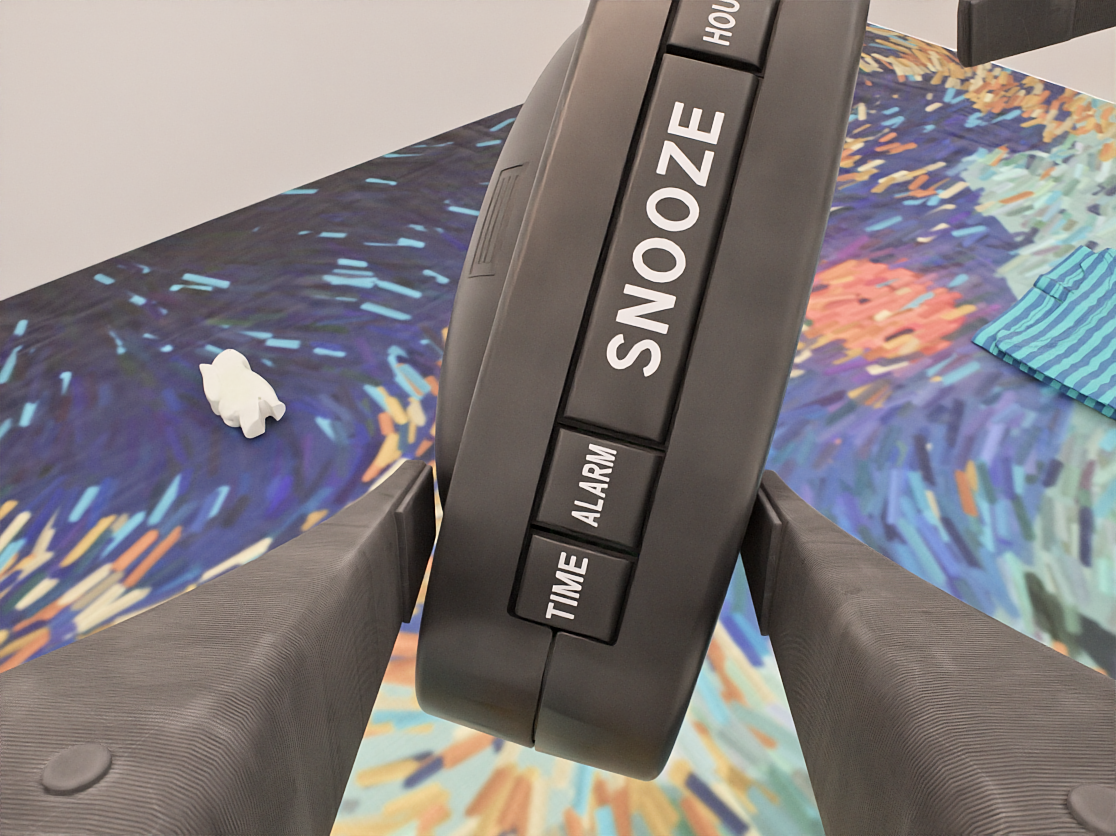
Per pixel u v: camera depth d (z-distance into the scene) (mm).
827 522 102
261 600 79
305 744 73
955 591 399
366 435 486
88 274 616
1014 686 66
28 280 600
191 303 585
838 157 104
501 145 745
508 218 115
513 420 103
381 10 661
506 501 103
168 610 76
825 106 104
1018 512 433
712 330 101
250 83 626
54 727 59
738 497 99
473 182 698
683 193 104
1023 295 555
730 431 100
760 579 111
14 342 559
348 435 487
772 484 117
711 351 101
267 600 79
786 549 101
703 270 103
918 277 585
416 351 540
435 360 533
